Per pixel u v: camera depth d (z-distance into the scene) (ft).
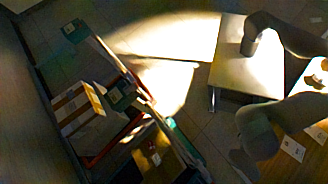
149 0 8.107
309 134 2.844
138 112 5.146
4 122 3.691
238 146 5.053
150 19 7.536
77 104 4.089
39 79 5.720
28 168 3.418
